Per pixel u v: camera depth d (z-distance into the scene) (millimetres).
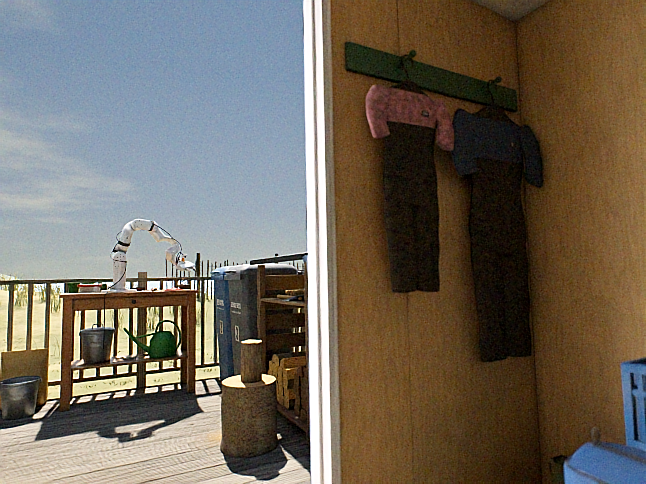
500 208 1509
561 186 1565
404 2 1467
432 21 1525
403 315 1360
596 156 1455
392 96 1303
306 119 1366
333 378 1207
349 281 1273
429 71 1473
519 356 1492
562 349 1550
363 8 1379
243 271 3160
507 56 1713
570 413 1519
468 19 1618
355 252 1291
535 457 1607
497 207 1502
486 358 1415
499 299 1459
